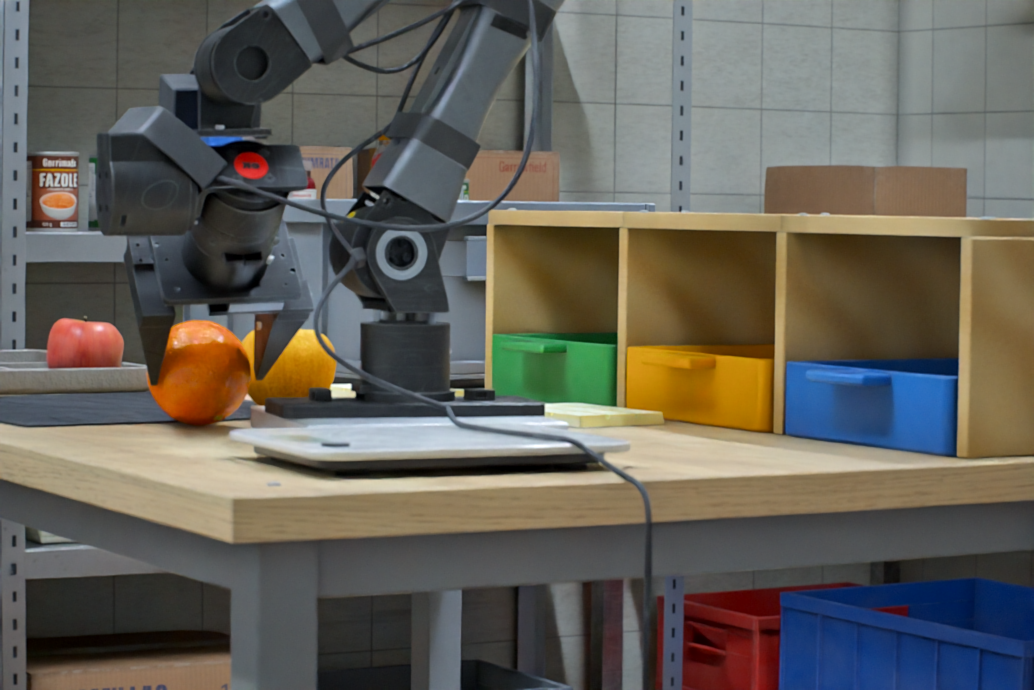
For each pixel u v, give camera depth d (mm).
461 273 2553
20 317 3790
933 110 4994
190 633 4292
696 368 2146
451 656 2972
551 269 2490
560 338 2489
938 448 1917
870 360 2112
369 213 1975
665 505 1747
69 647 4129
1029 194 4768
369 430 1859
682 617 4344
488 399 2018
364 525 1644
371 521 1647
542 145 4694
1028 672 3940
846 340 2112
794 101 4969
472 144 1995
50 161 3852
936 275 2152
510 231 2468
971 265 1892
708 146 4883
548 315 2491
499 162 4467
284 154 1964
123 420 2120
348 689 4471
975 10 4885
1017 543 1939
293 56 1949
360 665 4595
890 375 1962
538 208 2583
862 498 1823
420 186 1984
